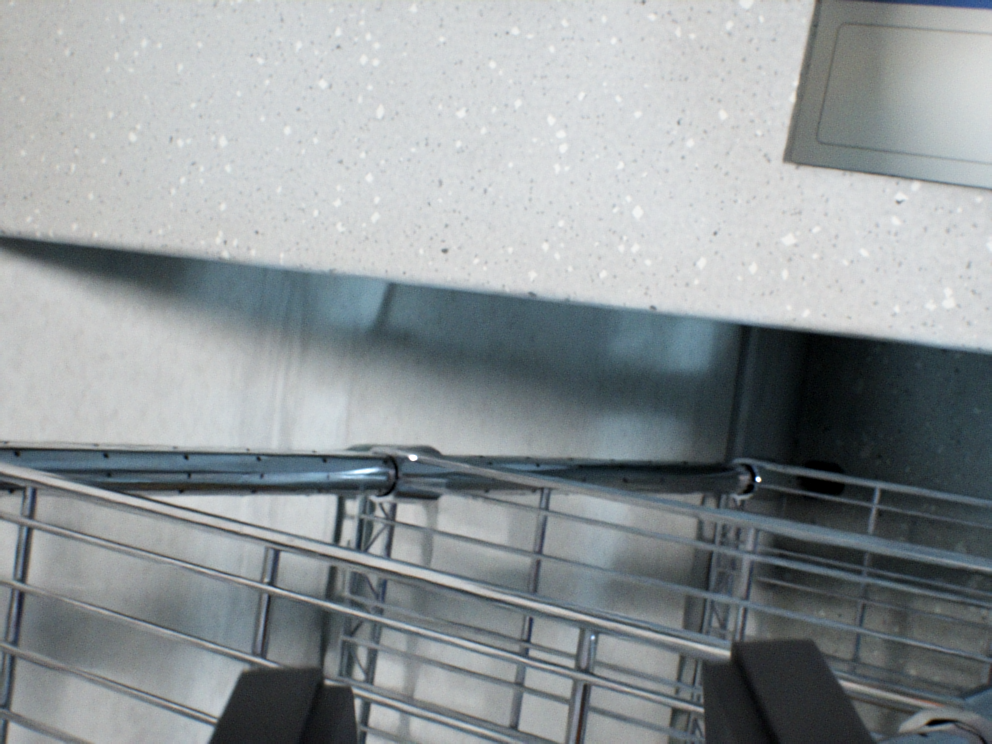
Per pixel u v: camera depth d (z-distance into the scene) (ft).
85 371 2.752
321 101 1.944
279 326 3.103
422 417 3.478
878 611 4.620
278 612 3.202
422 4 1.861
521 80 1.775
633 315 4.089
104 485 2.559
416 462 3.149
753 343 4.536
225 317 2.990
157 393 2.884
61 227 2.206
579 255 1.720
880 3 1.530
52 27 2.239
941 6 1.496
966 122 1.476
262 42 2.005
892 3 1.523
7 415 2.638
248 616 3.137
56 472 2.477
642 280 1.674
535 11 1.769
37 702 2.760
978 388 4.487
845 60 1.548
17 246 2.612
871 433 4.660
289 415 3.156
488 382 3.647
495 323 3.640
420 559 3.535
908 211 1.512
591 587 4.095
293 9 1.978
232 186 2.022
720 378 4.481
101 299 2.759
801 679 0.332
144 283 2.829
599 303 1.711
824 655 4.145
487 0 1.808
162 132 2.100
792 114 1.586
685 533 4.437
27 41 2.268
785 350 4.679
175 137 2.086
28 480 2.020
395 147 1.874
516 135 1.776
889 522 4.615
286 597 1.760
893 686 1.368
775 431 4.694
